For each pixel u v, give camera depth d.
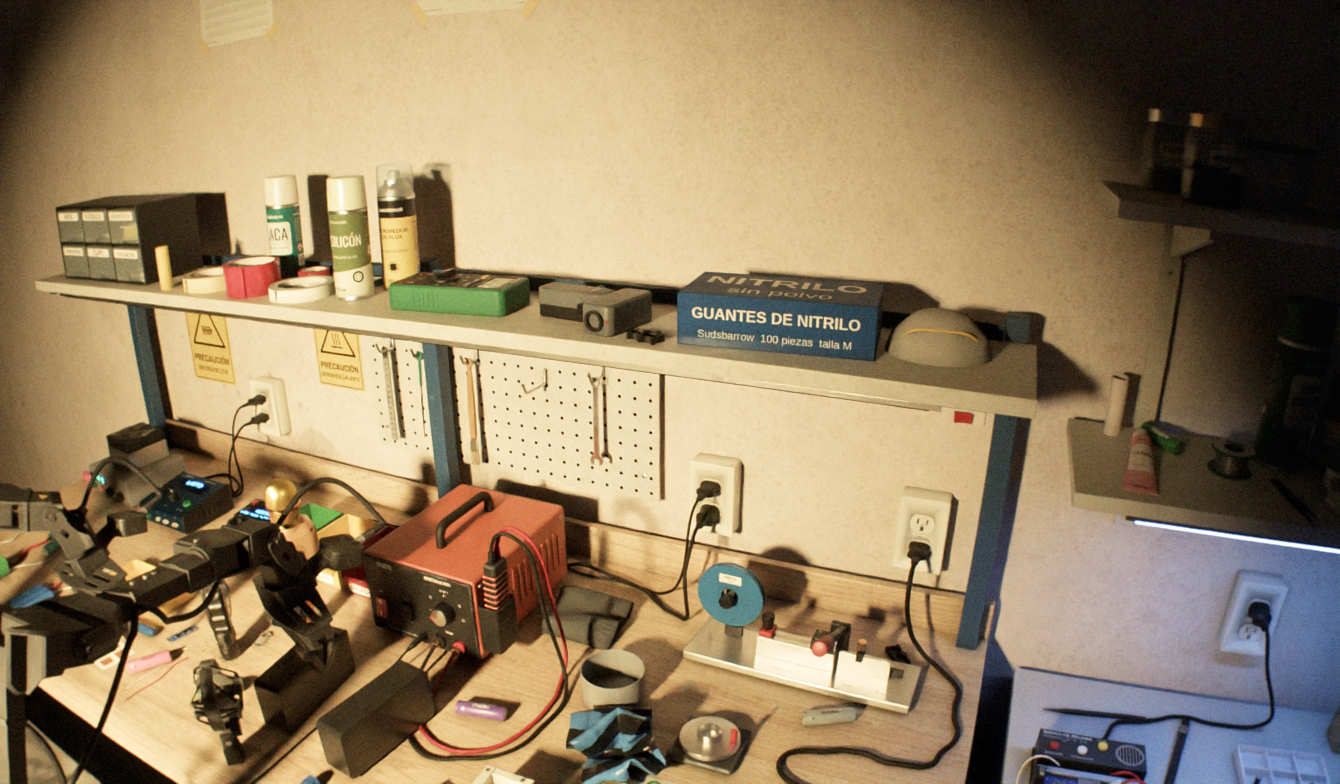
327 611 0.953
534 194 1.252
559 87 1.180
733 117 1.096
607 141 1.179
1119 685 1.096
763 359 0.905
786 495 1.245
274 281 1.239
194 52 1.450
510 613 1.092
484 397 1.384
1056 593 1.121
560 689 1.062
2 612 0.596
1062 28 0.896
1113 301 0.974
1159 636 1.074
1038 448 1.071
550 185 1.237
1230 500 0.782
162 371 1.788
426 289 1.091
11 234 1.943
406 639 1.160
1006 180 0.983
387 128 1.321
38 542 1.354
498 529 1.197
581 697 1.052
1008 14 0.916
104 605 0.671
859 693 1.028
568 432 1.338
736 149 1.109
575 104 1.179
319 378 1.562
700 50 1.083
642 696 1.035
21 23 1.675
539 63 1.180
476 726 0.994
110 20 1.528
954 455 1.122
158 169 1.590
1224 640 1.000
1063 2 0.885
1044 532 1.102
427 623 1.119
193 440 1.752
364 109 1.328
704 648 1.127
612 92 1.151
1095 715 1.037
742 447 1.249
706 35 1.073
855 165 1.054
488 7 1.181
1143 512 0.791
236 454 1.696
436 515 1.234
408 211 1.196
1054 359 1.027
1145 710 1.039
